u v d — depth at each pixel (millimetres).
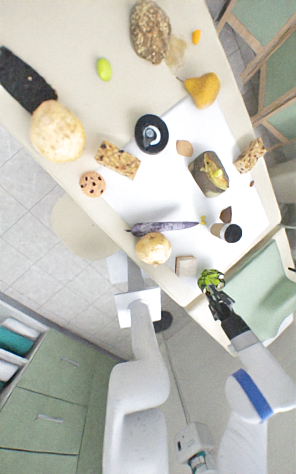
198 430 607
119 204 355
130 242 394
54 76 251
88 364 1053
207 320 581
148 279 1241
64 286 1065
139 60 277
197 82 278
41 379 754
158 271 444
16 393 635
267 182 457
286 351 816
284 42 675
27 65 223
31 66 225
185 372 1086
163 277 456
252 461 220
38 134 215
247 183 434
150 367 311
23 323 931
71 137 236
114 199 349
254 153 371
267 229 520
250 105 1025
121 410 246
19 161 775
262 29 680
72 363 934
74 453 640
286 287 575
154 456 224
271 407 215
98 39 250
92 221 517
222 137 371
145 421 262
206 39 294
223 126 363
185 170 372
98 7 235
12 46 223
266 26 664
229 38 853
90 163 313
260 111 877
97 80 270
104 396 967
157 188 368
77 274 1065
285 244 576
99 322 1244
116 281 1154
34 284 1000
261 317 587
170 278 464
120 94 288
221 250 484
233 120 366
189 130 345
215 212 434
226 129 367
